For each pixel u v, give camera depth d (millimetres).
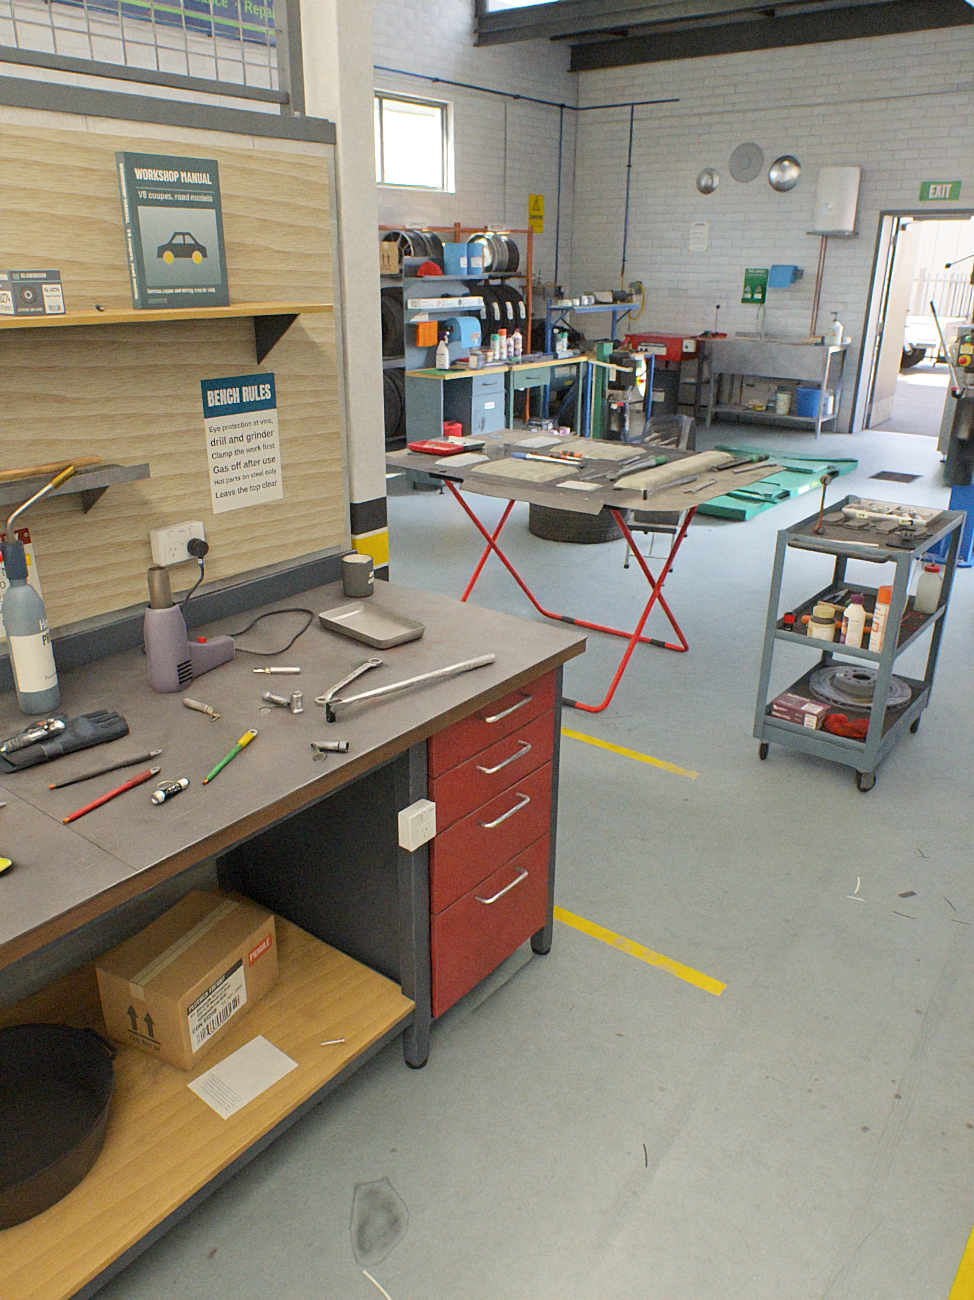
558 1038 2316
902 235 9922
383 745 1768
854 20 9031
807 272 10087
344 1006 2132
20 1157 1767
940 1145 2043
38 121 1782
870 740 3273
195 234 1942
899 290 10295
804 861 3000
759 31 9555
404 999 2153
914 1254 1820
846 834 3142
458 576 5632
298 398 2380
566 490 3662
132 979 1946
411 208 9459
